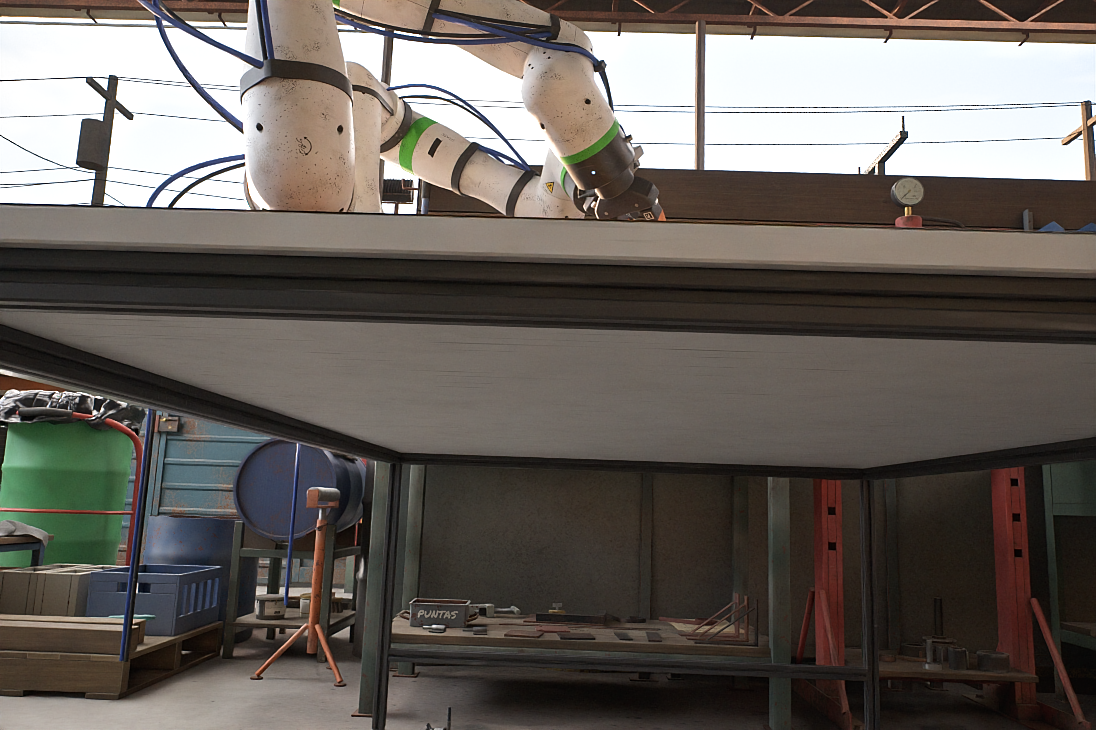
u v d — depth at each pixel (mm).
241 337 713
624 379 867
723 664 2190
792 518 3126
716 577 3096
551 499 3150
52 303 467
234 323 656
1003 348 646
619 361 763
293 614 3449
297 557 3213
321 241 456
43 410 3570
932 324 452
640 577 3088
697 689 2913
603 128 1225
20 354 716
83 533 3666
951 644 2773
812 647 3039
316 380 956
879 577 3087
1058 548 3041
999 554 2752
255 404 1228
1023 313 452
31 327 702
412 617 2602
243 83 976
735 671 2187
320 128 961
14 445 3662
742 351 695
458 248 453
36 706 2367
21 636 2515
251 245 456
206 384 1025
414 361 803
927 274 457
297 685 2751
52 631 2514
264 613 3260
